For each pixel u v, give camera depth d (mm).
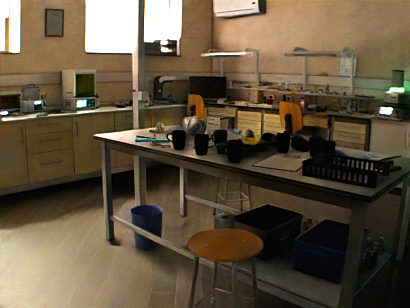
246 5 5508
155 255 2676
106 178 2780
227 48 6126
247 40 5836
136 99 3021
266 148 2268
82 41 4646
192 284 1671
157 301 2099
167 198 3950
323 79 4998
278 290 1845
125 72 5196
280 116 4537
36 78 4222
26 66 4162
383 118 4051
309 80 5143
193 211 3588
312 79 5109
